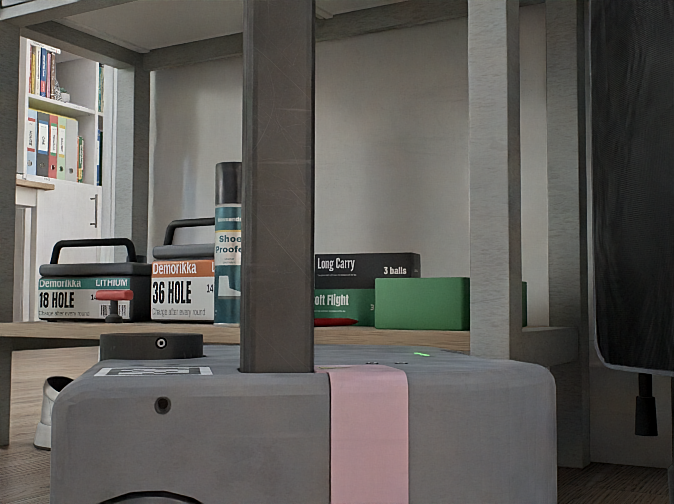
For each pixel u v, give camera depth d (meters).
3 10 1.184
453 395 0.454
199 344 0.583
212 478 0.426
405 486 0.443
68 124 4.237
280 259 0.455
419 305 0.891
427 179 1.212
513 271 0.811
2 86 1.188
